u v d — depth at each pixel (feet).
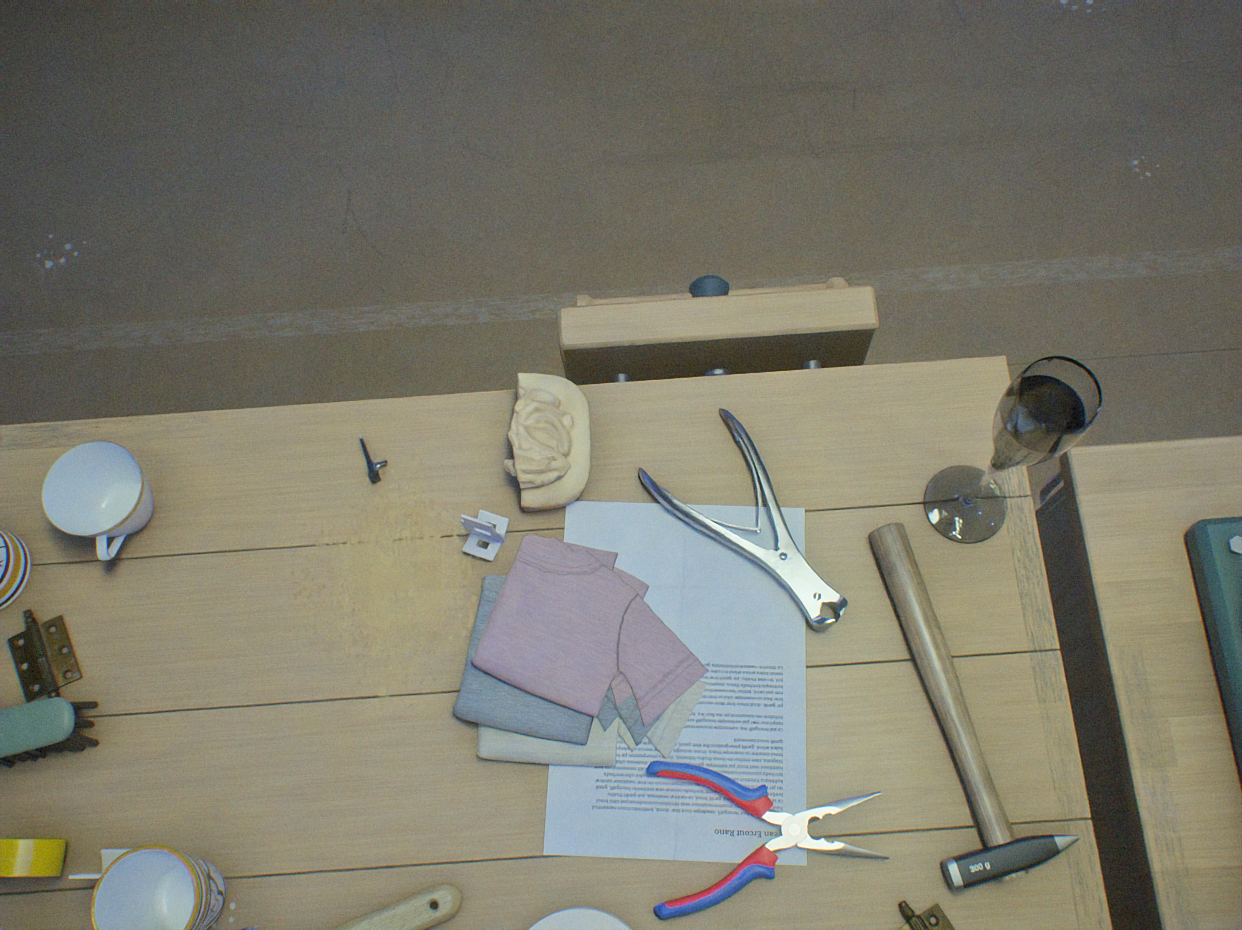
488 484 3.305
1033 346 6.612
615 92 7.260
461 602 3.192
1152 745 3.336
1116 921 3.528
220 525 3.283
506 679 3.025
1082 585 3.614
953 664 3.055
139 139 7.227
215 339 6.750
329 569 3.231
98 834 3.009
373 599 3.199
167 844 2.997
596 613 3.109
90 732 3.097
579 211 6.979
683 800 3.000
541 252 6.892
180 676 3.142
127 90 7.353
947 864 2.869
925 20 7.387
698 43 7.370
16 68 7.431
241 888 2.956
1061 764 3.010
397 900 2.938
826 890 2.922
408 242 6.936
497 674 3.029
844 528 3.236
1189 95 7.151
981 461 3.293
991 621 3.139
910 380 3.381
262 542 3.263
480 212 6.993
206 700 3.119
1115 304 6.688
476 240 6.929
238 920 2.931
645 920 2.908
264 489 3.316
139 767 3.064
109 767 3.066
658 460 3.317
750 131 7.140
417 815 3.006
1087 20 7.357
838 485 3.279
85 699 3.127
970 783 2.945
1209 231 6.832
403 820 3.003
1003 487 3.265
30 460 3.363
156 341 6.755
